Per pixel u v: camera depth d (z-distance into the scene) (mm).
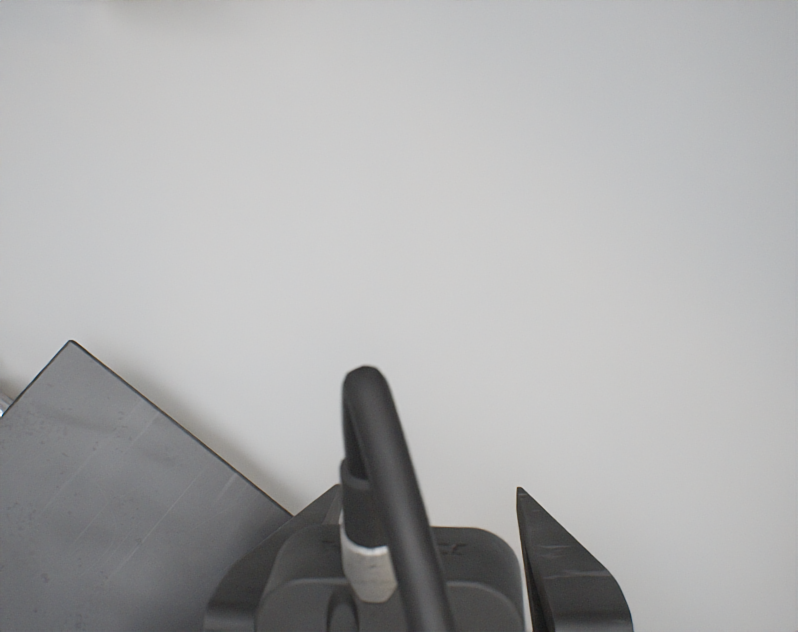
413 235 498
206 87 489
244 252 487
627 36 515
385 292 494
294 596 232
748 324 516
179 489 433
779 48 525
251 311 486
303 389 487
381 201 496
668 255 513
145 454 432
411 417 493
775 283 519
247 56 492
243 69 491
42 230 477
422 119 501
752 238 518
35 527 425
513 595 232
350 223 494
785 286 519
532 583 381
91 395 430
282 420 486
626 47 515
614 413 505
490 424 498
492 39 507
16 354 473
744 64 522
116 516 429
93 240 479
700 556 507
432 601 190
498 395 499
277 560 248
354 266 493
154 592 430
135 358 479
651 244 512
